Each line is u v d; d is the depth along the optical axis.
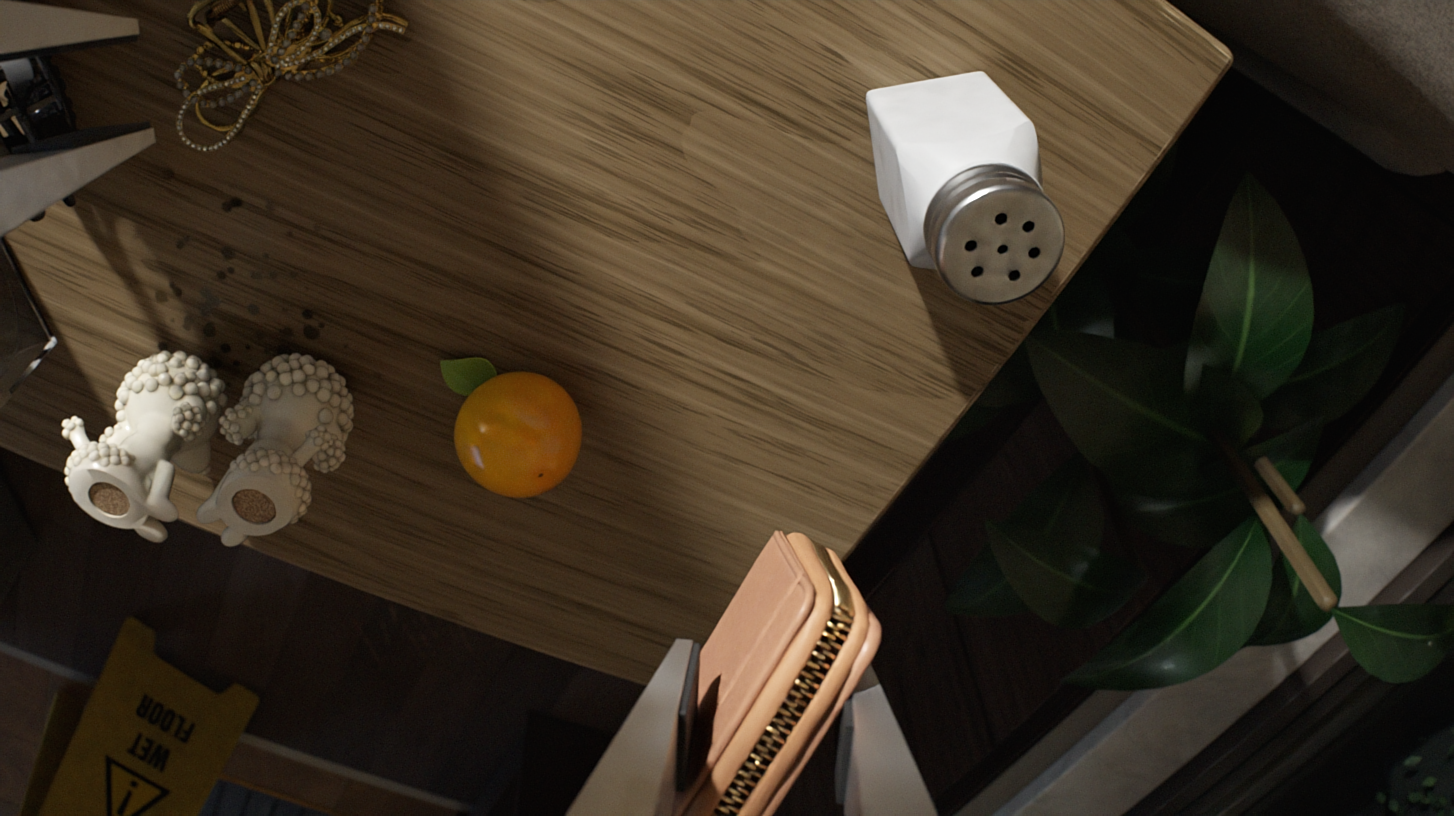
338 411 0.392
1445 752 1.214
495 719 1.852
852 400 0.436
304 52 0.318
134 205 0.365
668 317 0.408
